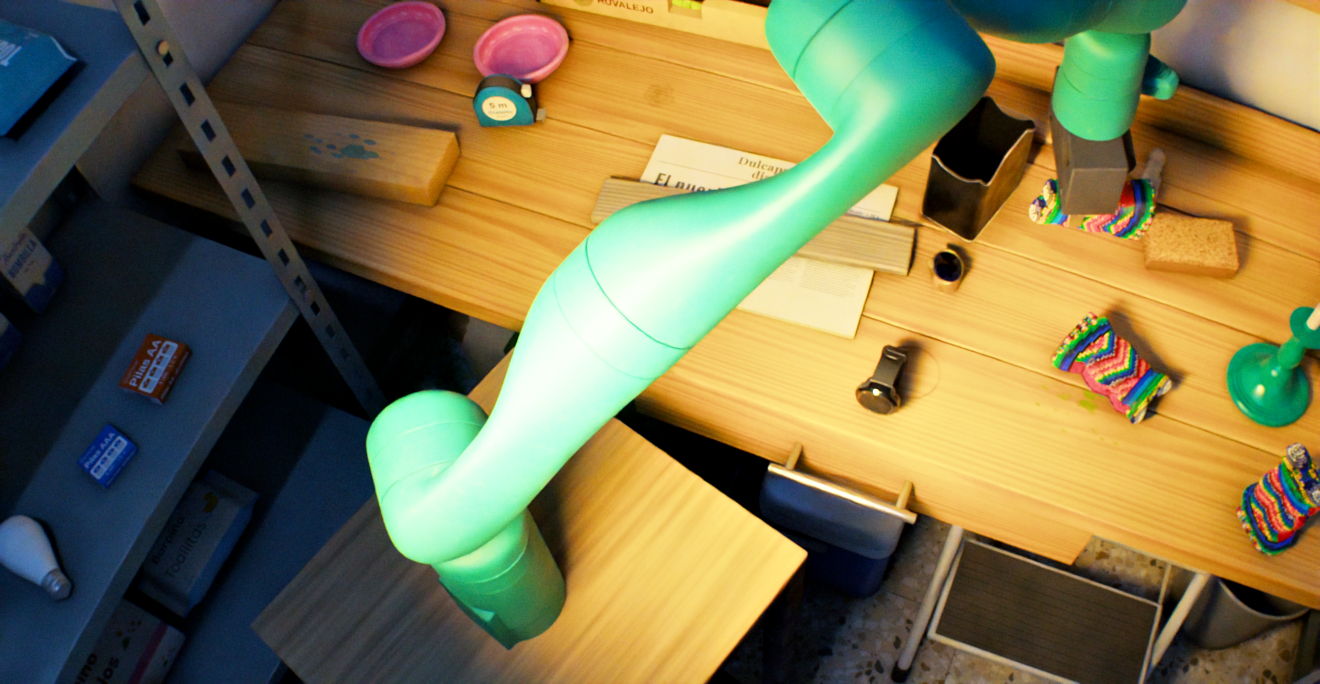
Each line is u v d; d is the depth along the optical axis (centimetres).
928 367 108.4
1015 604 159.1
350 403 194.7
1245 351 105.0
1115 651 153.3
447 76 136.3
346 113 134.5
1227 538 95.6
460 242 121.6
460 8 143.3
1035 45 121.8
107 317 113.3
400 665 96.4
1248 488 95.6
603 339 60.5
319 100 136.4
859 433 105.2
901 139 51.7
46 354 111.4
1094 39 76.6
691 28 135.8
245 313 111.6
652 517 102.3
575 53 136.3
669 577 99.1
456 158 127.7
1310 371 103.9
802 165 54.0
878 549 163.5
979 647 156.2
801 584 105.9
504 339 149.3
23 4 85.8
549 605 94.3
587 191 123.9
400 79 137.1
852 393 107.5
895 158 53.2
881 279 114.4
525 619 92.4
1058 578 160.6
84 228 120.9
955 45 49.6
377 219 124.5
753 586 97.9
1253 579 94.5
